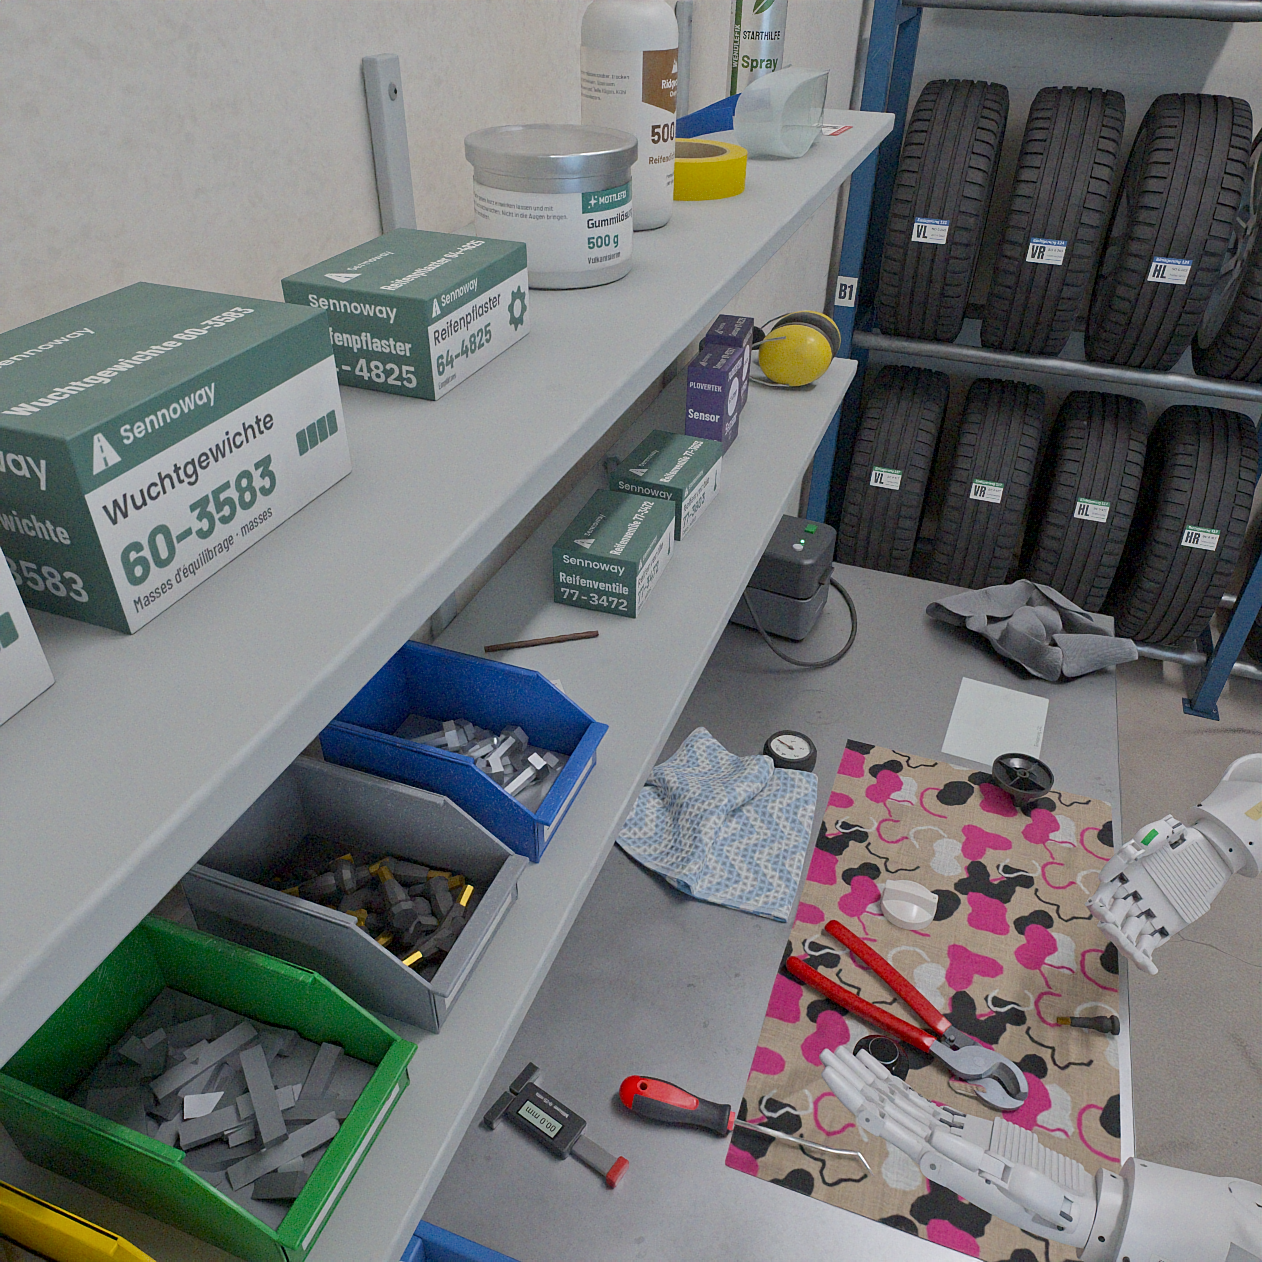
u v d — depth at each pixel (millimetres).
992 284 2323
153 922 534
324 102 616
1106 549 2524
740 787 1139
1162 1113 1826
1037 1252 794
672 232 765
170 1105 506
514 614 907
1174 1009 2003
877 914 1061
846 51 2111
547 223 616
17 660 293
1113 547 2519
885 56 2171
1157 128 2156
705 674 1395
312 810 668
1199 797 2493
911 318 2449
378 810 642
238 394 352
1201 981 2057
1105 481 2506
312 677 313
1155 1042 1943
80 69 456
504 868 611
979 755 1268
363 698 715
